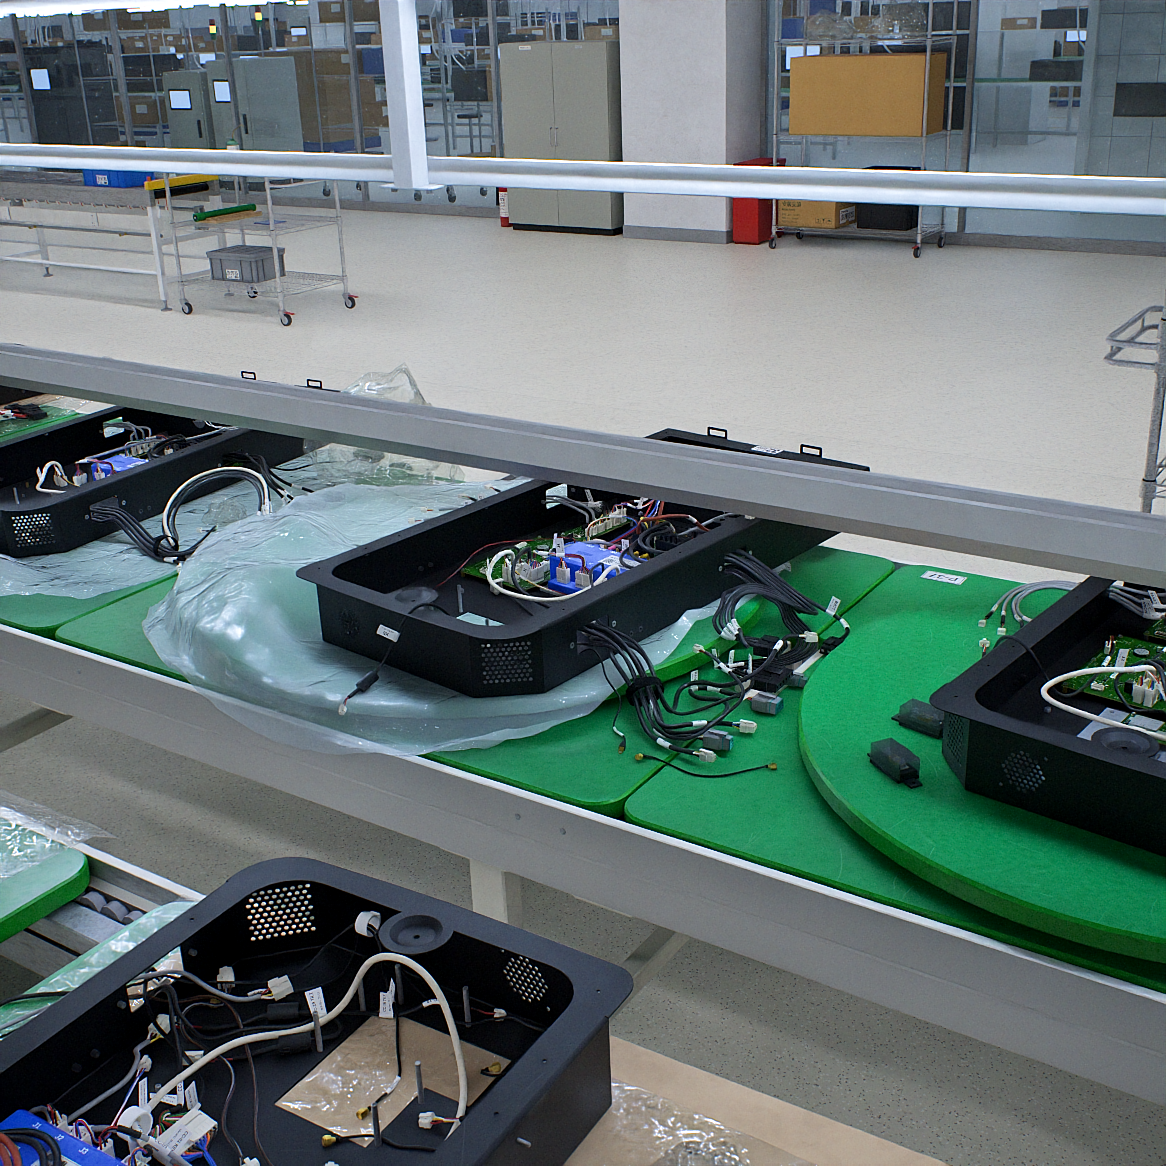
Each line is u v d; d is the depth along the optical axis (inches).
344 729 78.11
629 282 370.25
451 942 55.51
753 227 416.11
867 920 61.63
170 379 36.41
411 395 270.11
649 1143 48.67
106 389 37.98
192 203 563.45
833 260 389.41
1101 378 262.90
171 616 87.11
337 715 79.45
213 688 83.55
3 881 65.27
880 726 72.47
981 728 64.65
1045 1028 58.39
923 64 372.21
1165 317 122.52
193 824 129.24
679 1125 49.39
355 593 81.20
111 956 59.73
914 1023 100.76
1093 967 56.95
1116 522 24.73
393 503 107.73
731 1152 48.15
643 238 436.18
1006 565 179.77
